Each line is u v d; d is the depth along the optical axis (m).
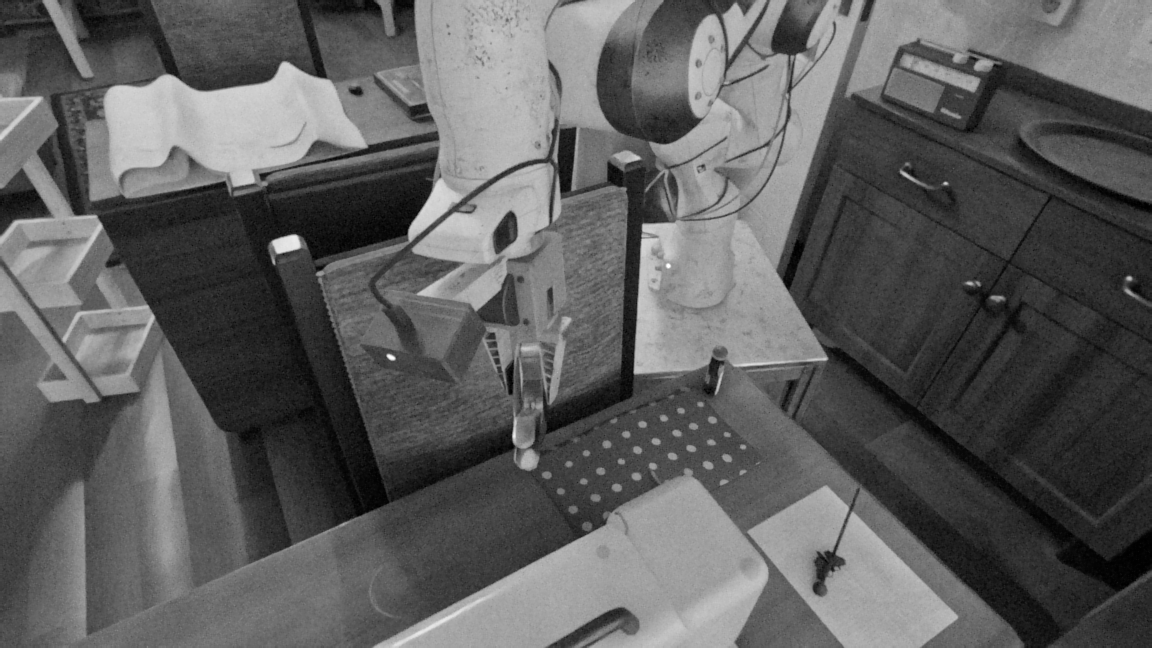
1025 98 1.494
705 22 0.415
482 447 0.845
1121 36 1.362
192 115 1.328
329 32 3.988
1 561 1.420
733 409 0.841
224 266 1.320
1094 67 1.418
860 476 1.654
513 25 0.392
